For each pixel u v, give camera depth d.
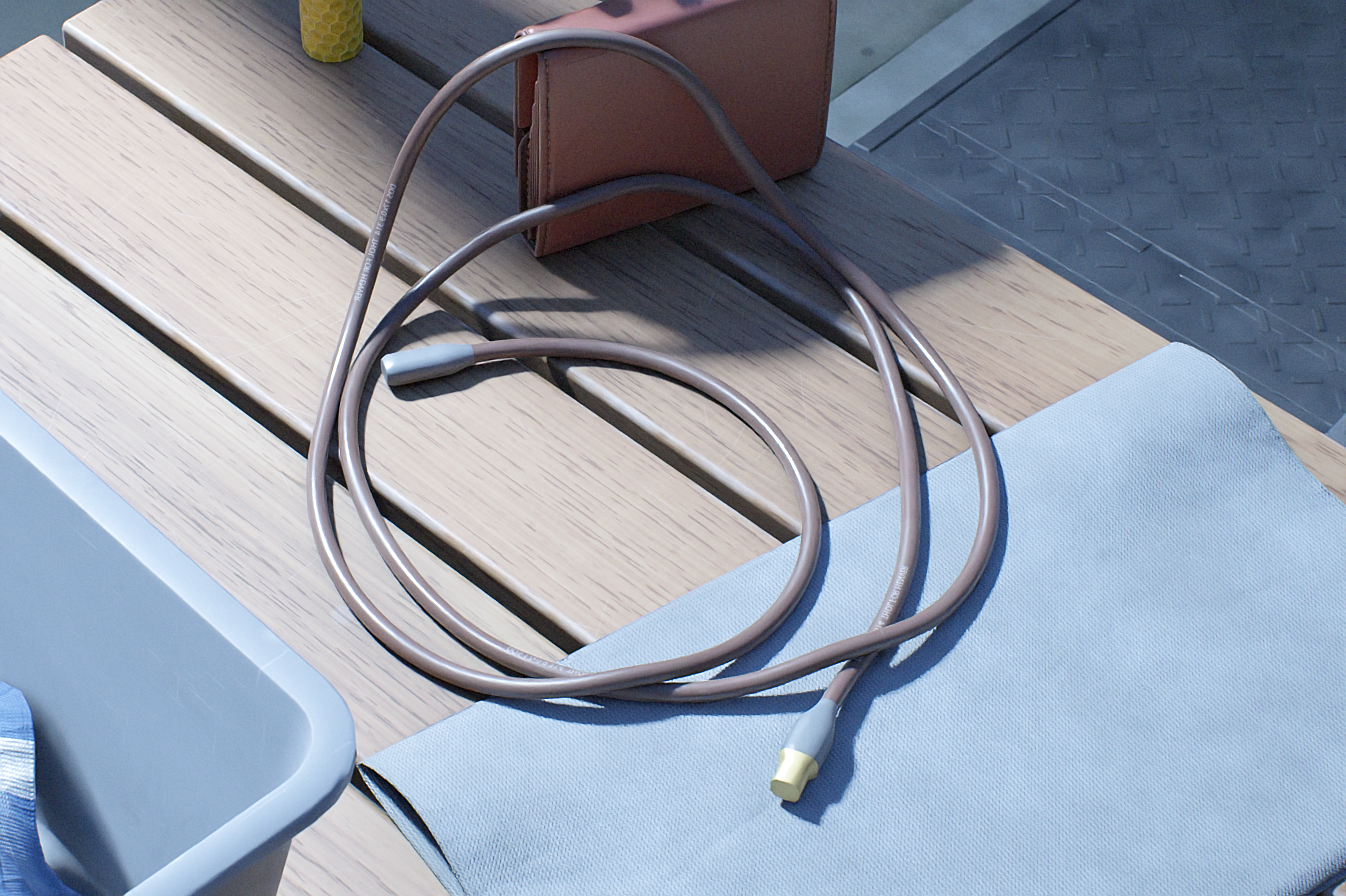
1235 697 0.860
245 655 0.703
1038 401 0.945
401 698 0.859
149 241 0.992
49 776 0.803
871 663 0.867
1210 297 2.018
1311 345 1.987
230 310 0.970
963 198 2.085
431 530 0.907
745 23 0.952
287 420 0.937
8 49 2.188
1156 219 2.073
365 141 1.029
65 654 0.769
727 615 0.880
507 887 0.809
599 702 0.856
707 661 0.856
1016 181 2.097
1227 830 0.827
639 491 0.916
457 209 1.005
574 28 0.925
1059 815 0.830
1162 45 2.206
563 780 0.834
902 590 0.879
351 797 0.834
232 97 1.044
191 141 1.028
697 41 0.947
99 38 1.066
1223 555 0.897
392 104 1.043
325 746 0.684
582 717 0.852
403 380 0.941
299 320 0.967
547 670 0.858
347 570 0.885
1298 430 0.938
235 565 0.893
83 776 0.788
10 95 1.044
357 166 1.020
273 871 0.703
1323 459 0.929
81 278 0.988
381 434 0.932
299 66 1.056
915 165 2.109
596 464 0.924
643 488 0.917
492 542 0.901
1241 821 0.829
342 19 1.046
